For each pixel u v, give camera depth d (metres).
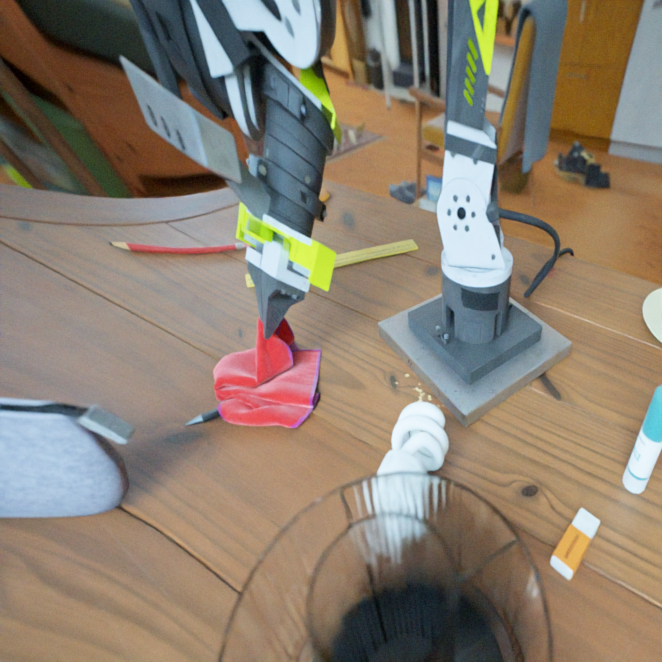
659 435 0.374
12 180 2.378
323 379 0.507
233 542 0.368
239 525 0.378
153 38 0.357
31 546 0.362
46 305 0.548
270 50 0.400
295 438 0.447
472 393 0.478
